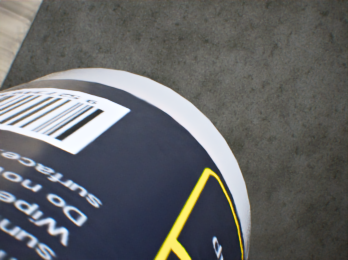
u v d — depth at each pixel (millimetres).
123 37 1354
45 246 63
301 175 1537
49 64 1335
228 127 1462
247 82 1442
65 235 67
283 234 1570
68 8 1313
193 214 95
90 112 100
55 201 71
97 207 75
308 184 1548
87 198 76
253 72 1439
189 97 1422
